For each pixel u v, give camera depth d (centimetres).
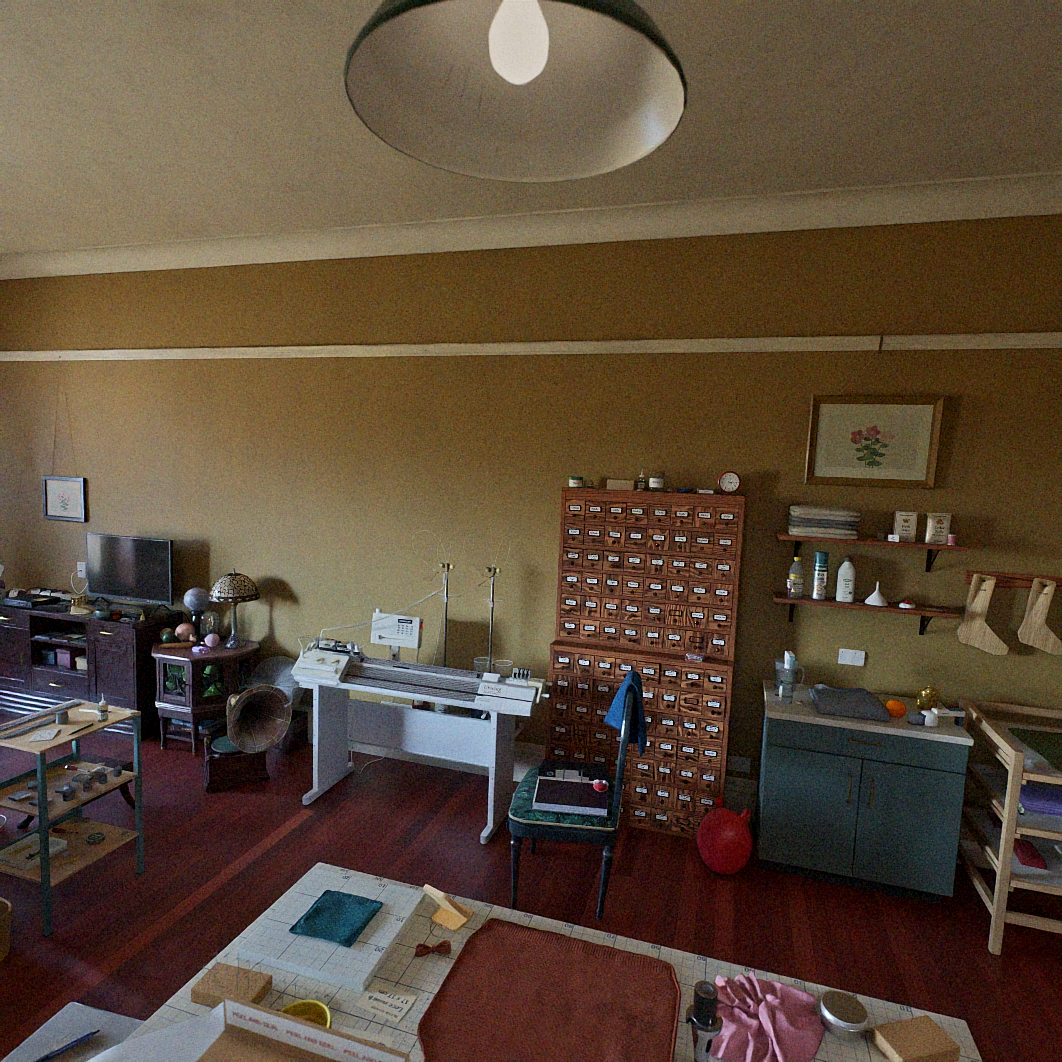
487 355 379.3
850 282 321.5
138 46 221.0
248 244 413.2
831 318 325.3
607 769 316.8
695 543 336.6
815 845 301.8
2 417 496.2
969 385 310.5
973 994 243.7
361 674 355.1
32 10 204.9
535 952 144.9
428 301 387.2
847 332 323.8
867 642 333.1
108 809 346.1
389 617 380.8
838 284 323.1
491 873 304.6
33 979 233.4
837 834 298.6
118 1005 223.9
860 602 322.7
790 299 330.0
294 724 422.3
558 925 154.7
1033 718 314.4
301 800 362.9
